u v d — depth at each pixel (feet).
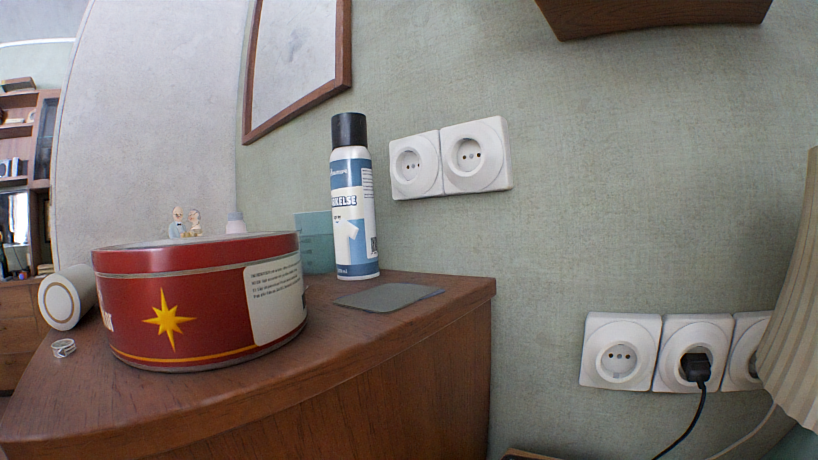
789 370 0.197
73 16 2.838
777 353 0.258
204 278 0.460
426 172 1.260
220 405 0.373
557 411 1.026
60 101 1.332
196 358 0.438
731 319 0.575
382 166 1.536
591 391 0.941
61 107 1.353
